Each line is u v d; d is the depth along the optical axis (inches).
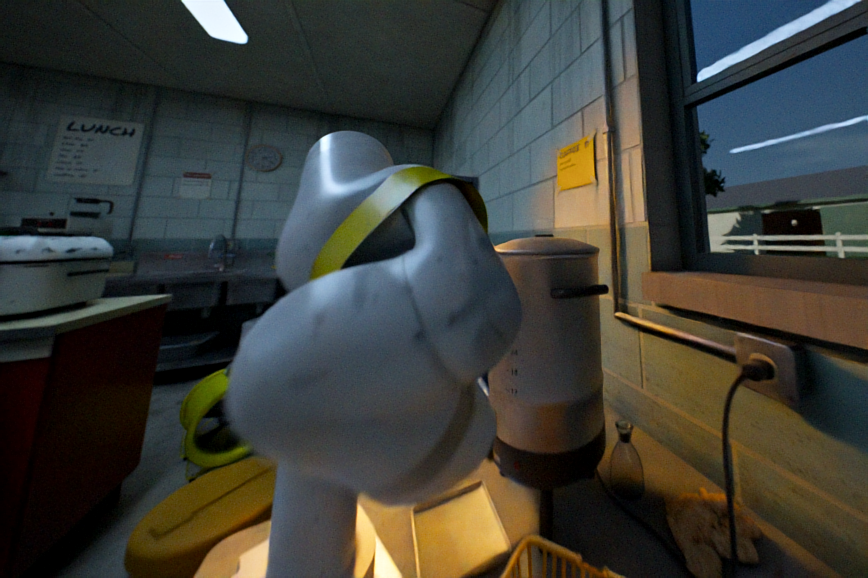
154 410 82.13
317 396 4.19
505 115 66.14
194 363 95.53
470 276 5.40
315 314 4.67
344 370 4.34
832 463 16.43
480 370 5.39
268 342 4.44
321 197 7.78
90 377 45.06
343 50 95.89
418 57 99.92
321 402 4.21
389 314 4.85
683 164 31.03
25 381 38.56
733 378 21.18
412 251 5.97
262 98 127.55
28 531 38.11
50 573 41.79
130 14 79.96
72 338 41.96
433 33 88.38
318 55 98.36
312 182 8.71
